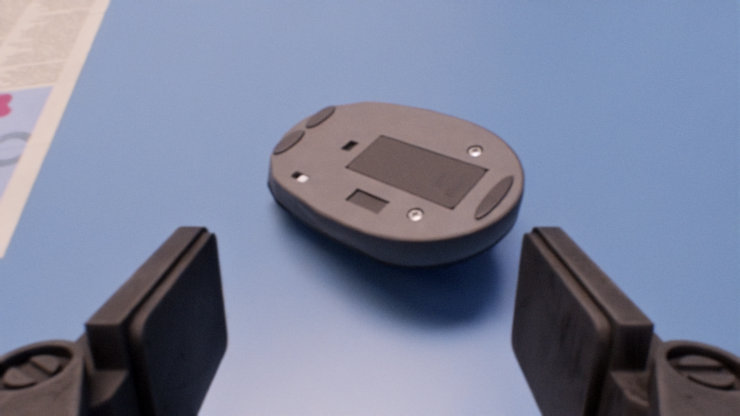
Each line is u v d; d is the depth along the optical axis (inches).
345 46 11.95
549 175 8.62
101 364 2.80
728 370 2.61
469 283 7.12
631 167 8.69
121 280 7.34
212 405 6.01
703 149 8.96
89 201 8.52
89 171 9.07
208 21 13.09
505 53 11.49
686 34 11.84
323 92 10.61
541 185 8.45
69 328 6.81
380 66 11.27
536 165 8.80
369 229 6.10
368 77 10.97
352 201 6.57
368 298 6.99
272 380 6.20
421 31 12.35
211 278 4.04
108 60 11.84
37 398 2.30
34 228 8.12
